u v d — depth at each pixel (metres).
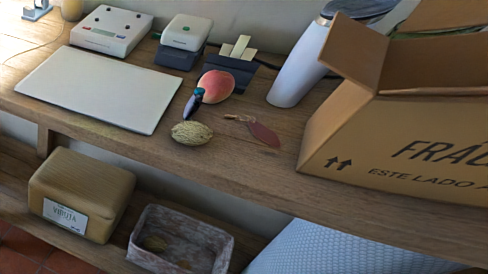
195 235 1.426
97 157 1.688
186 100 0.916
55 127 0.878
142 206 1.582
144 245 1.411
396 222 0.659
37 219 1.519
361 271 0.951
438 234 0.645
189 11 1.113
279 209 0.718
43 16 1.248
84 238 1.456
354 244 0.917
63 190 1.337
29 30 1.173
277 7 1.018
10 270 1.598
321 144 0.691
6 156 1.790
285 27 1.035
